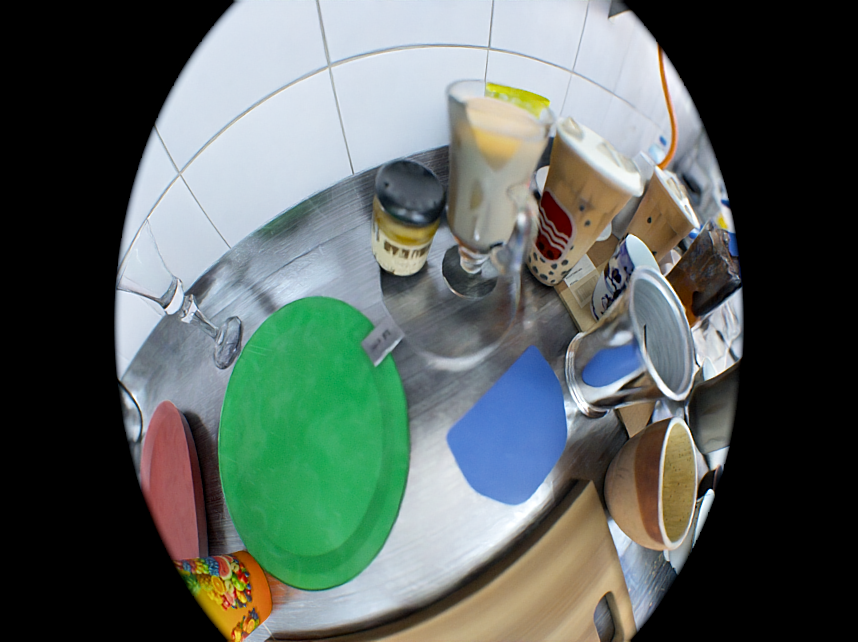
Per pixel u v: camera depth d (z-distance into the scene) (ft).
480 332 0.638
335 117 0.543
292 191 0.641
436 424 0.535
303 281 0.728
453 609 0.307
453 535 0.423
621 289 0.461
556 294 0.693
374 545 0.384
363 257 0.763
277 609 0.289
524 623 0.272
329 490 0.447
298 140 0.529
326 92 0.469
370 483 0.460
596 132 1.018
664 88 0.446
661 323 0.340
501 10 0.413
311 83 0.424
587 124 0.945
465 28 0.457
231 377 0.532
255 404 0.524
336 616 0.317
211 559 0.214
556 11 0.399
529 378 0.570
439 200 0.513
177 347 0.597
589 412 0.502
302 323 0.633
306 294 0.704
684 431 0.256
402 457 0.469
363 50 0.423
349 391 0.553
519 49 0.545
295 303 0.643
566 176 0.405
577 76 0.666
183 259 0.473
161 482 0.325
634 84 0.684
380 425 0.517
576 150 0.341
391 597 0.355
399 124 0.666
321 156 0.615
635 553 0.310
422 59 0.512
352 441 0.501
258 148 0.462
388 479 0.452
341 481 0.459
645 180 0.557
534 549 0.351
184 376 0.554
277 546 0.364
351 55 0.420
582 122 0.924
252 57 0.263
